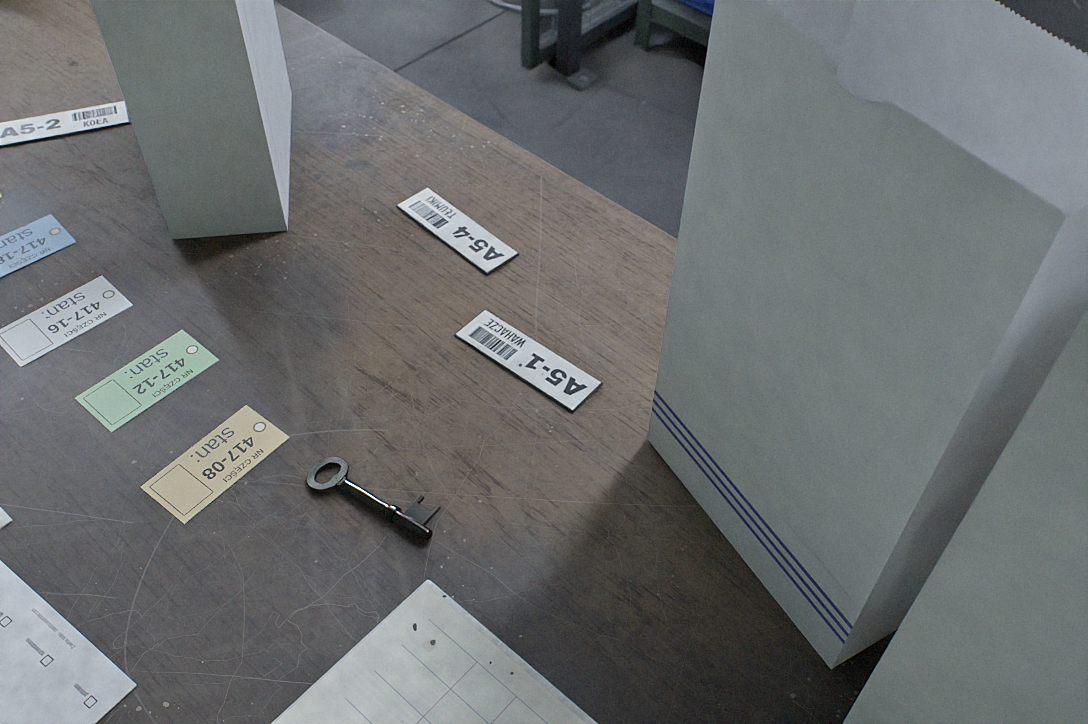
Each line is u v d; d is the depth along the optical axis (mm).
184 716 457
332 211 682
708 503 527
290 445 555
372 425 566
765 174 375
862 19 409
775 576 492
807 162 350
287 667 473
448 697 450
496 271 648
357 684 453
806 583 468
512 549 516
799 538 459
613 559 514
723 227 416
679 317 479
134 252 652
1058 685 324
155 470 543
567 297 634
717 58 379
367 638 468
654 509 534
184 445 554
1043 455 284
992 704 354
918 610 361
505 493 538
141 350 598
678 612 495
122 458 548
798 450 430
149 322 612
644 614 494
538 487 541
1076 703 322
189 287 632
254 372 589
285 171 687
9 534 516
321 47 810
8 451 549
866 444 386
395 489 538
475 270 648
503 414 573
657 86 2316
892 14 393
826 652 476
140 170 705
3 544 512
